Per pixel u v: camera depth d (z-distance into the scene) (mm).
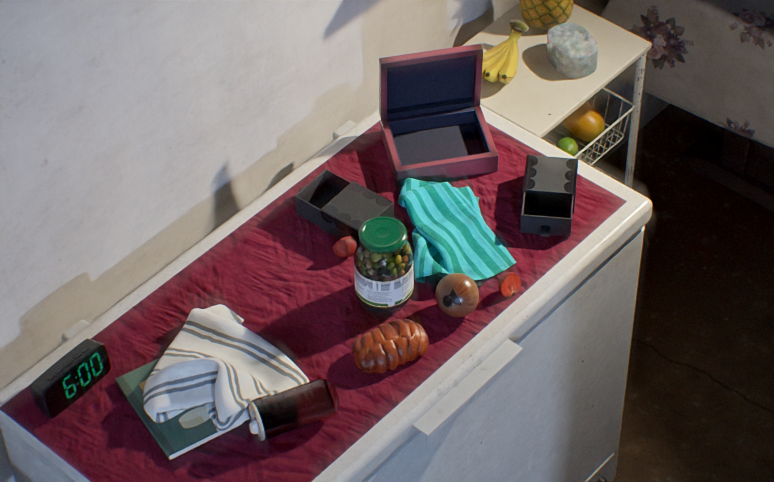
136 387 3105
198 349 3147
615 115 4796
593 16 3968
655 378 4323
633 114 4035
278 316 3234
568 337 3442
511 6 4094
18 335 3273
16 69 2941
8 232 3117
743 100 4120
